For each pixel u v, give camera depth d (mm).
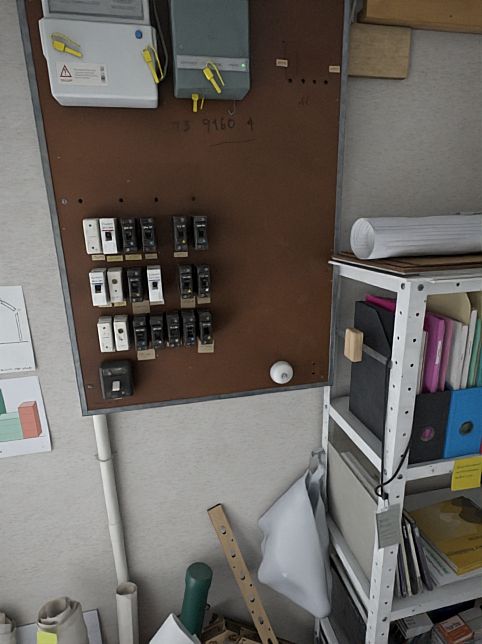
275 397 1092
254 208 857
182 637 924
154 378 914
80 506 1052
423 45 917
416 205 1026
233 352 940
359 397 975
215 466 1112
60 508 1041
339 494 1087
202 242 783
